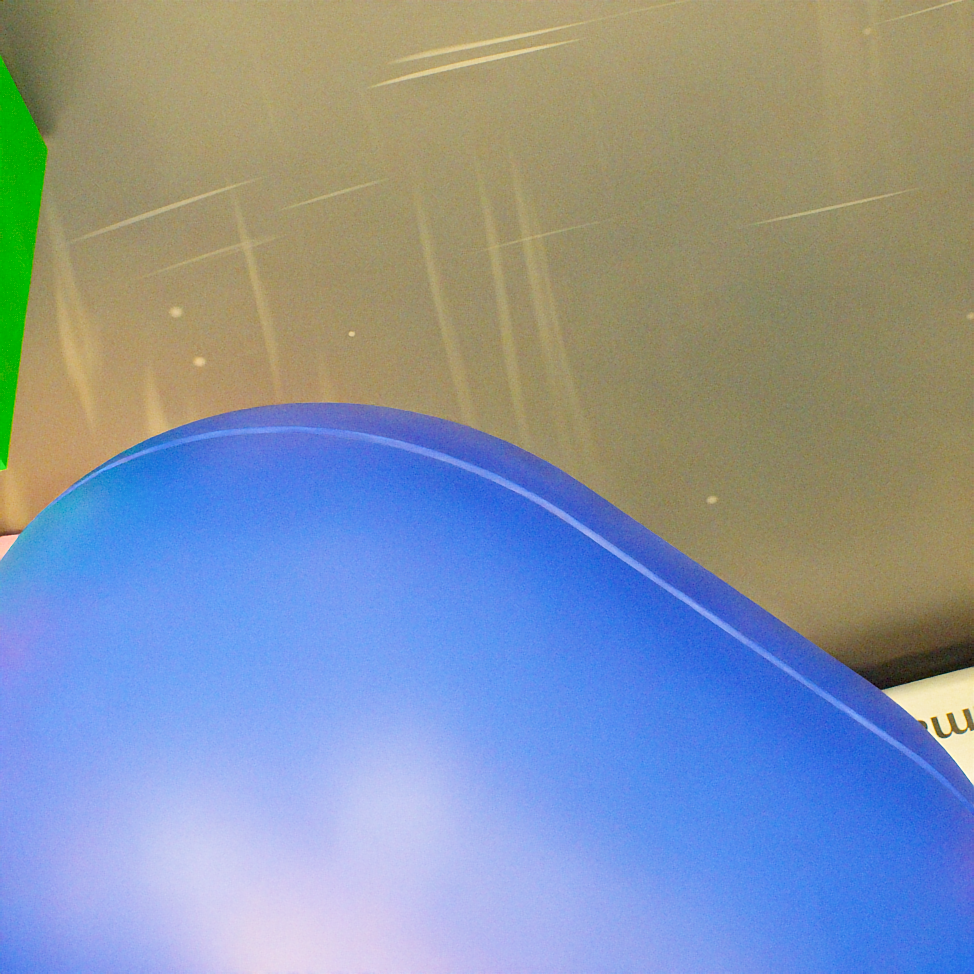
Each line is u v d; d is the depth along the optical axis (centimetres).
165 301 23.6
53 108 21.4
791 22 21.6
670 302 24.5
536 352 24.9
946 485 27.5
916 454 27.0
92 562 9.3
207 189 22.4
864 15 21.6
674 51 21.7
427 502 9.2
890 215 23.8
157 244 22.9
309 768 8.5
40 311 23.5
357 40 21.2
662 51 21.7
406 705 8.6
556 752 8.7
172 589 8.9
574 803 8.7
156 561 9.1
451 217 23.1
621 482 26.8
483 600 8.9
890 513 27.9
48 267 23.0
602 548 9.6
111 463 10.1
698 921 8.7
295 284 23.6
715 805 8.9
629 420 25.9
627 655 9.1
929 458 27.1
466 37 21.3
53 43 20.8
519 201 23.1
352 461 9.4
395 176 22.6
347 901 8.4
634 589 9.5
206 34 20.9
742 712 9.3
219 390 24.8
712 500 27.2
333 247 23.3
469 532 9.1
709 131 22.6
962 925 9.4
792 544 28.1
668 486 26.9
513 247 23.6
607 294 24.3
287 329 24.1
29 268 19.8
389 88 21.7
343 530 9.0
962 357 25.7
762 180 23.2
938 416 26.5
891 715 10.1
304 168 22.4
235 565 8.9
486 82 21.8
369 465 9.4
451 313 24.2
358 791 8.5
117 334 23.9
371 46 21.3
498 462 9.7
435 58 21.5
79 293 23.4
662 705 9.1
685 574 9.9
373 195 22.8
